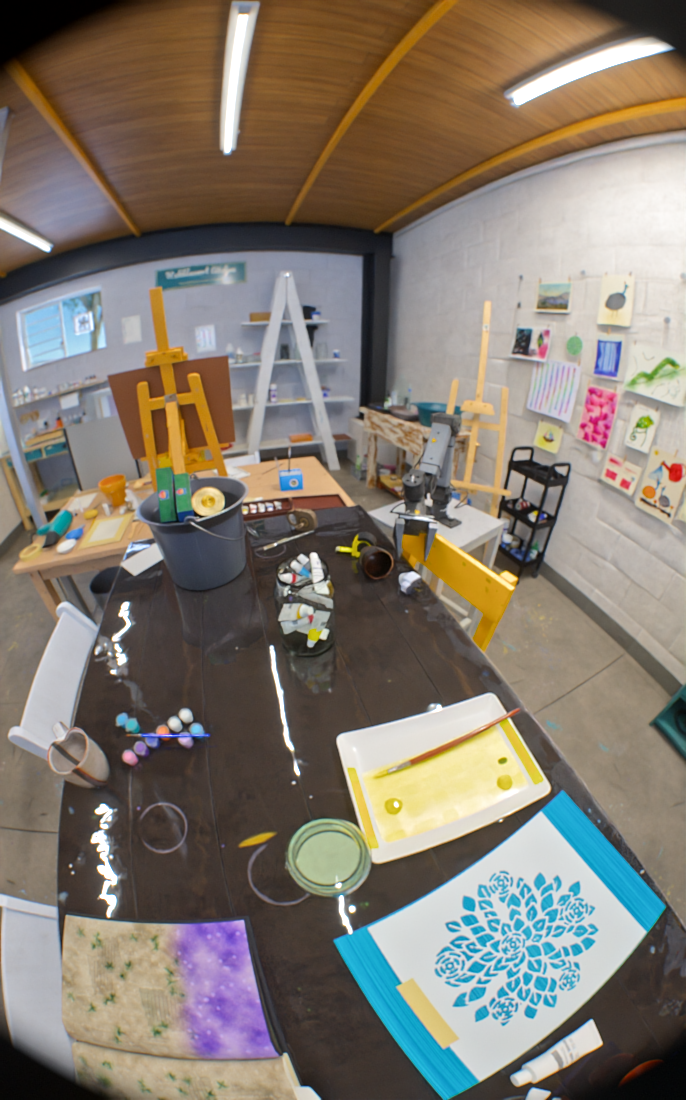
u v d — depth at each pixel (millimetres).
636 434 1282
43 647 1477
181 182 1330
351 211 2211
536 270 1513
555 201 1116
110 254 2030
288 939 249
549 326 1590
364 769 478
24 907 171
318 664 674
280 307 2757
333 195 1877
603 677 1415
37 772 880
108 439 1512
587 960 160
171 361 1007
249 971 191
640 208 710
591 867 286
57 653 661
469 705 568
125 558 985
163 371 1037
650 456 1238
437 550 956
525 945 211
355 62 431
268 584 895
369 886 321
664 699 1221
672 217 595
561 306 1443
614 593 1609
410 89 597
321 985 193
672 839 638
